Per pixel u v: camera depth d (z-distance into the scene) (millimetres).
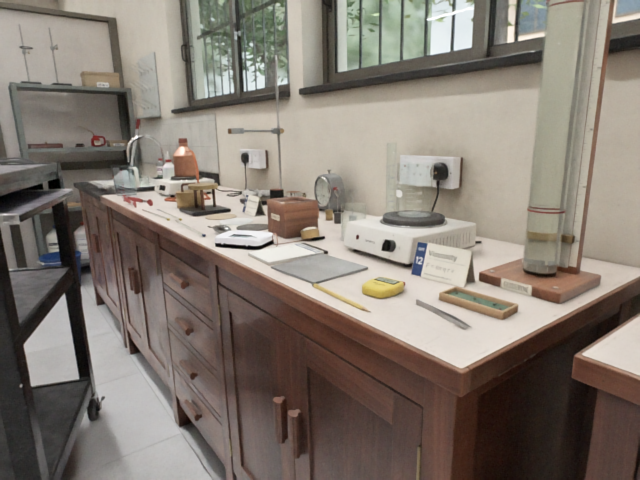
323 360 830
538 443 872
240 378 1193
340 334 777
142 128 3690
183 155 2157
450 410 590
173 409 1903
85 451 1650
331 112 1682
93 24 3763
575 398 948
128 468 1563
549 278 808
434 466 631
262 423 1123
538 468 896
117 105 3990
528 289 777
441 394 598
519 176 1122
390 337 628
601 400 577
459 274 832
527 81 1067
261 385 1090
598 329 946
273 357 1012
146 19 3205
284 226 1223
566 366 885
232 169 2447
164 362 1841
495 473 781
